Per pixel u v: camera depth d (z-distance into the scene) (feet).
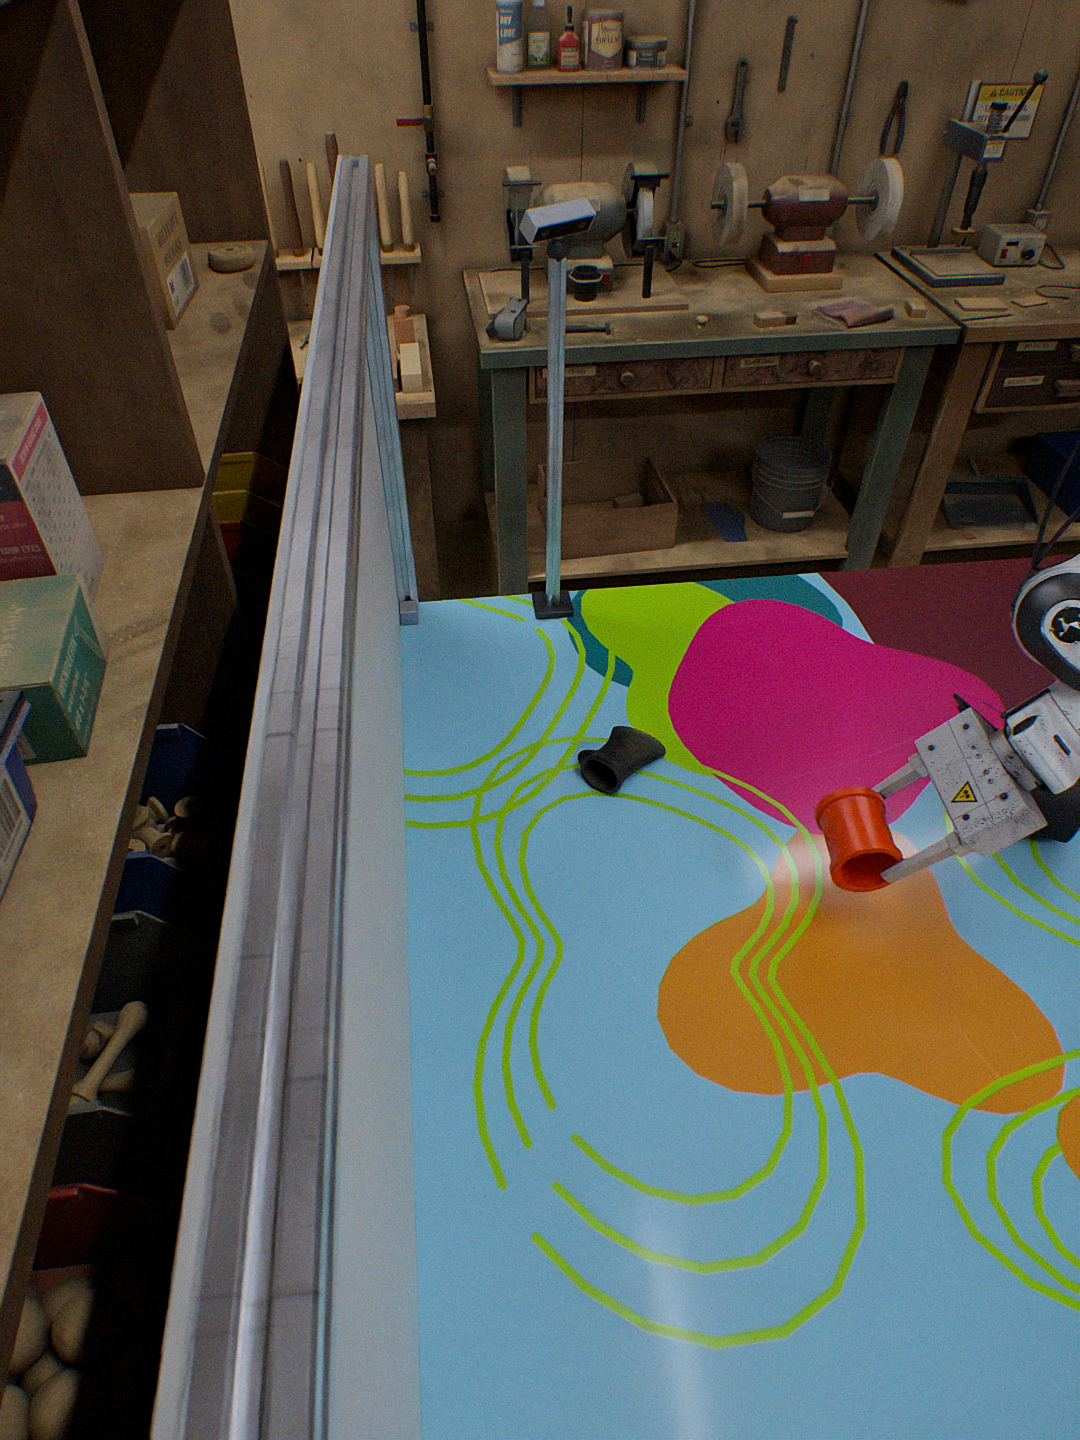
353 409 1.840
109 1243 1.836
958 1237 2.628
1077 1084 2.952
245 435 4.212
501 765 3.997
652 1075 2.988
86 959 1.295
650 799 3.851
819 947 3.331
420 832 3.728
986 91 8.318
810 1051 3.044
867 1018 3.128
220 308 3.111
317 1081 0.840
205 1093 0.832
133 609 1.881
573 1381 2.385
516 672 4.443
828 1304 2.509
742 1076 2.983
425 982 3.237
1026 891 3.502
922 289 8.425
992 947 3.325
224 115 3.351
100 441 2.123
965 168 8.772
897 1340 2.444
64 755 1.562
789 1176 2.756
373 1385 1.587
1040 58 8.192
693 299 8.230
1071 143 8.728
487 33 7.567
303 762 1.163
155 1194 2.011
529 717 4.215
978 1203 2.694
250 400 4.102
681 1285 2.546
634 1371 2.400
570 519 9.068
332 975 0.929
